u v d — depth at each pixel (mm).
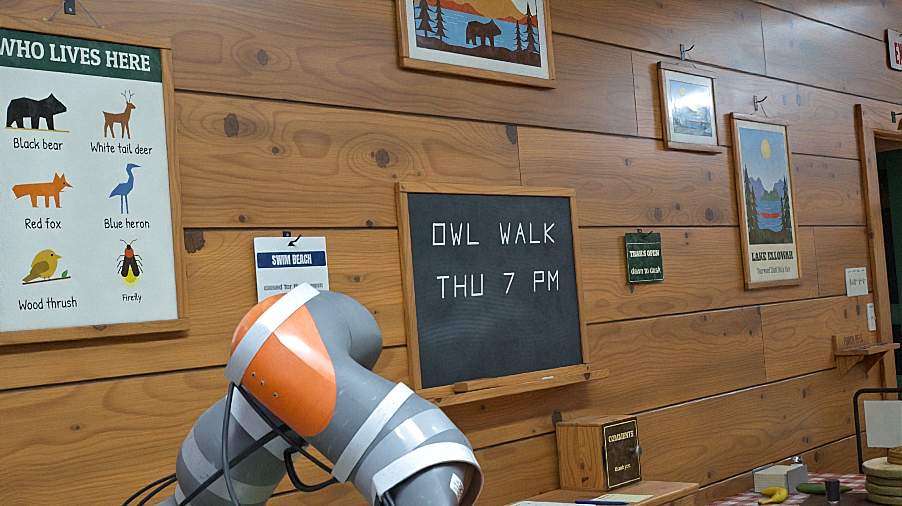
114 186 2187
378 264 2714
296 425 1362
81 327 2103
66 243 2102
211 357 2337
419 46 2865
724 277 3947
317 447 1369
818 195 4575
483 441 2939
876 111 5043
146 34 2286
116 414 2164
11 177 2033
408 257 2765
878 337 4889
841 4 4920
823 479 3985
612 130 3506
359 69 2722
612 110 3516
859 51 5024
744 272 4038
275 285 2461
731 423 3897
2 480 1987
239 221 2420
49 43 2110
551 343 3167
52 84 2108
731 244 4004
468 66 3001
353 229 2663
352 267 2650
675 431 3628
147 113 2256
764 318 4141
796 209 4368
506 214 3068
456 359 2871
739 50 4176
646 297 3568
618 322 3441
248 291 2421
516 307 3066
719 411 3844
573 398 3241
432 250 2840
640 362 3512
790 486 3773
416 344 2760
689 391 3711
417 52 2858
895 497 3430
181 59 2344
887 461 3573
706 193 3904
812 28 4672
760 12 4331
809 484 3707
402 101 2823
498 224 3040
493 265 3010
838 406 4547
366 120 2725
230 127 2423
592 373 3179
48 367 2070
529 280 3118
